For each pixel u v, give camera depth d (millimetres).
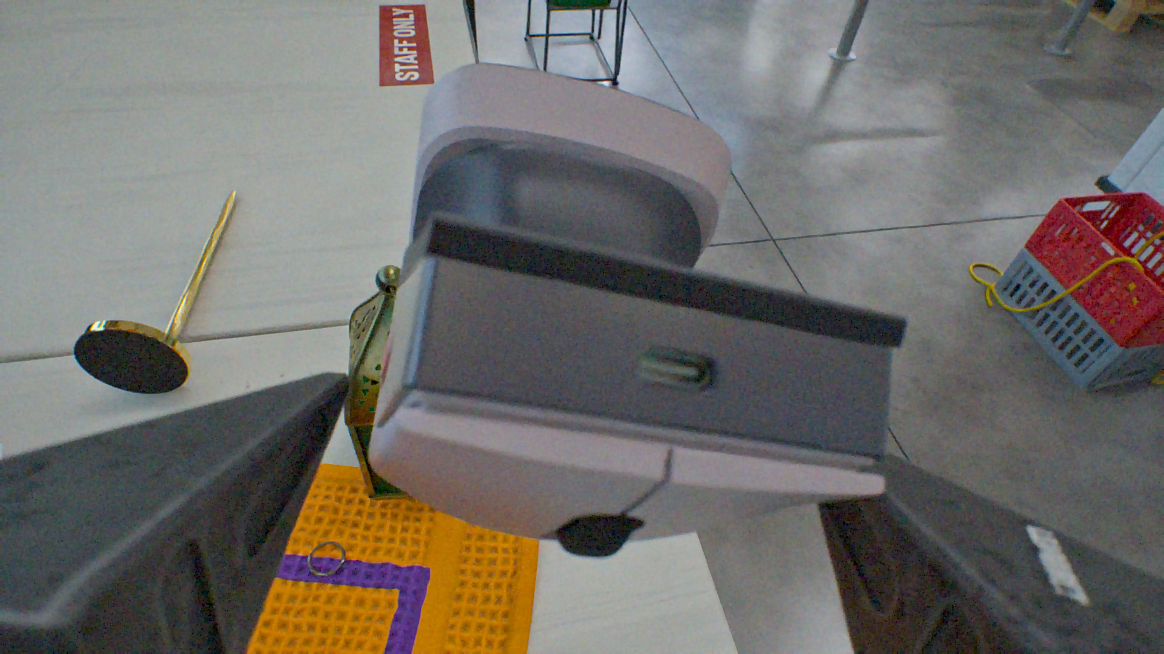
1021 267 1879
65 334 442
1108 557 68
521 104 121
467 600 340
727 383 67
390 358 90
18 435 388
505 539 364
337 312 473
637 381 65
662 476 64
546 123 121
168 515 56
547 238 63
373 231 535
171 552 56
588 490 68
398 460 76
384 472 90
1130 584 63
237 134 617
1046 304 1741
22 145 584
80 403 406
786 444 69
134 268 488
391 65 726
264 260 504
